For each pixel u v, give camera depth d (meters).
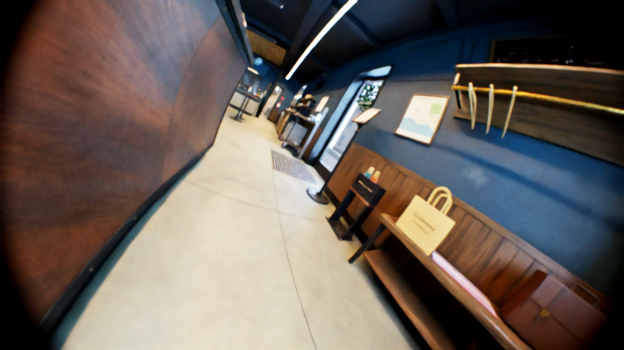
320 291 0.516
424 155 0.962
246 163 1.370
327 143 2.828
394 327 0.389
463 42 0.712
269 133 3.827
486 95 0.535
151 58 0.128
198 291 0.247
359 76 2.510
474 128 0.630
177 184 0.548
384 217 0.749
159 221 0.328
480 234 0.435
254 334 0.224
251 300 0.332
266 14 2.328
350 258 0.825
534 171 0.251
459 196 0.632
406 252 0.787
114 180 0.124
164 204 0.401
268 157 1.952
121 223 0.146
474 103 0.489
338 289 0.566
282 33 3.101
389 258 0.830
